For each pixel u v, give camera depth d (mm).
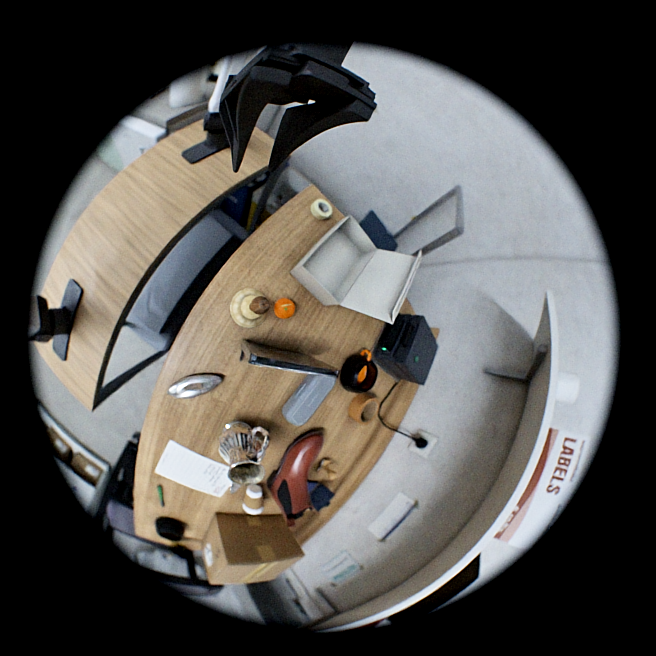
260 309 201
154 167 147
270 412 380
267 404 374
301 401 374
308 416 387
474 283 607
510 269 457
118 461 337
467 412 410
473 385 440
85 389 126
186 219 248
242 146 71
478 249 579
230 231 849
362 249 448
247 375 345
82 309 122
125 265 186
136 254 198
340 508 478
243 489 346
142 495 162
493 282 521
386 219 791
